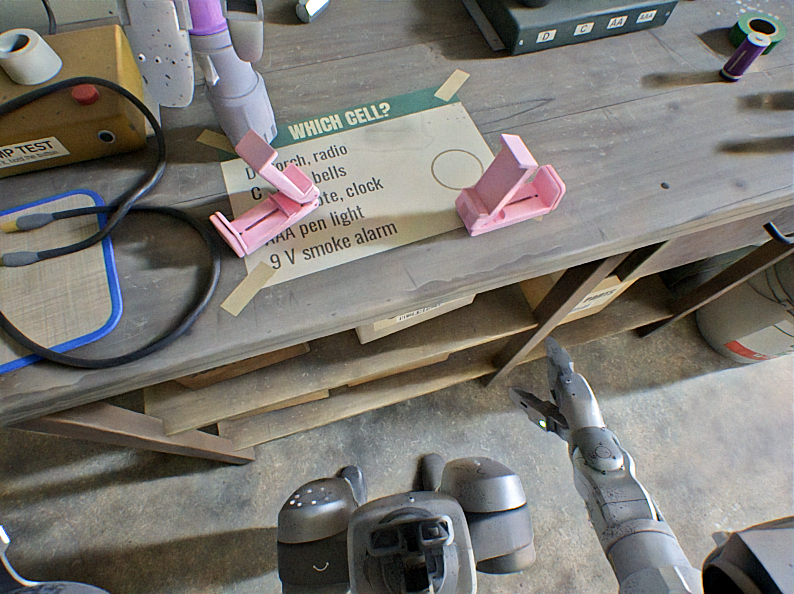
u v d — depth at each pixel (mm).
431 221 430
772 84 525
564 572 1064
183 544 1081
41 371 359
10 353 361
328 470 1160
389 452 1182
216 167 457
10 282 391
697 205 443
